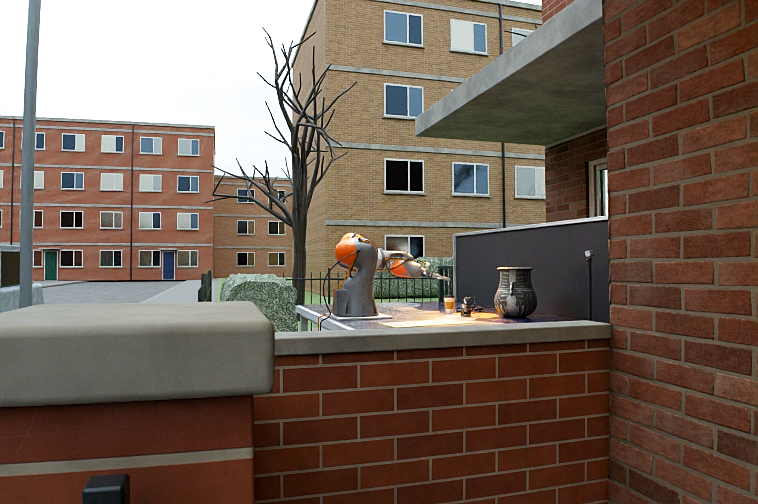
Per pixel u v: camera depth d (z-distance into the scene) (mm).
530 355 1745
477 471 1684
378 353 1604
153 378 371
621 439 1771
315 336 1548
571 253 3061
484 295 4024
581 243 2979
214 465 395
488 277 3969
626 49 1750
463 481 1670
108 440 375
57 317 411
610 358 1826
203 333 381
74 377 357
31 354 350
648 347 1661
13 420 359
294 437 1530
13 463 358
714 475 1415
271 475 1509
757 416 1299
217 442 396
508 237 3708
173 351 375
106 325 368
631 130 1736
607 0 1838
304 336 1549
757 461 1296
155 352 372
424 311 3490
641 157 1694
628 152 1750
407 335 1615
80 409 371
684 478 1514
